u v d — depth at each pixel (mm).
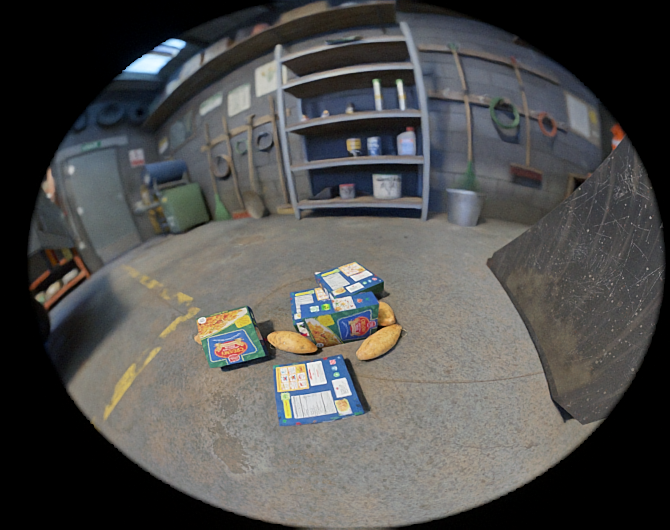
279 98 723
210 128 1181
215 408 177
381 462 107
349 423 180
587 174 496
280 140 1228
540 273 266
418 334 342
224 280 594
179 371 233
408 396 217
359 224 1091
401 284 512
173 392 179
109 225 1092
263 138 1231
